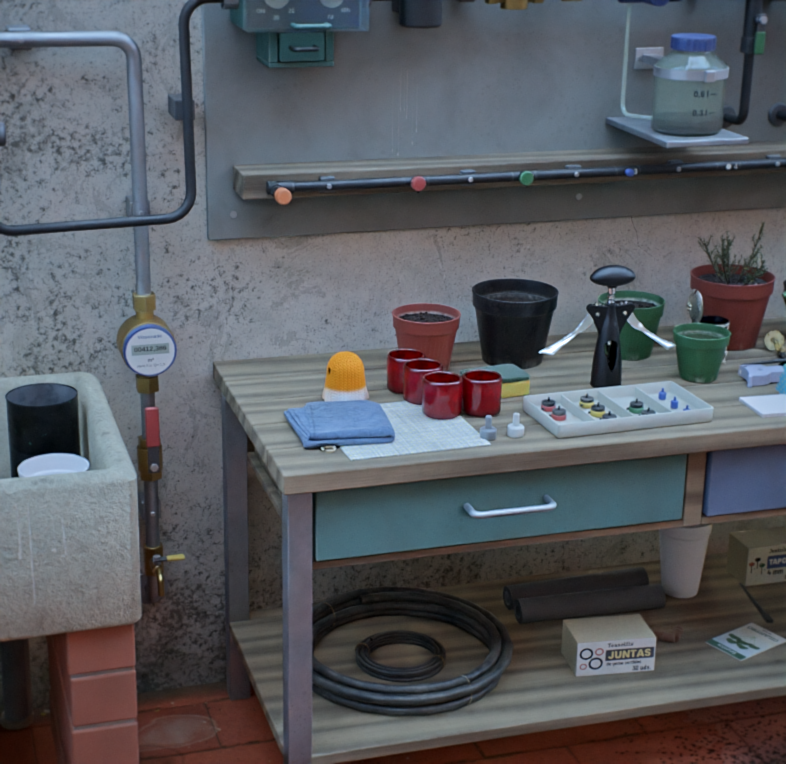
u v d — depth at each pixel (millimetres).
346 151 2513
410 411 2338
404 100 2514
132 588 2103
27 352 2478
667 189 2703
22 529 2030
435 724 2366
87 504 2045
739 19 2641
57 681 2365
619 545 2924
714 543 2985
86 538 2060
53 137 2383
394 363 2401
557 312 2728
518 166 2523
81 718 2164
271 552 2714
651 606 2716
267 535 2701
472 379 2357
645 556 2949
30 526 2032
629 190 2683
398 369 2401
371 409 2297
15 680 2595
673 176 2610
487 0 2435
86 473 2048
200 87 2423
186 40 2311
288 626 2202
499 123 2574
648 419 2285
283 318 2584
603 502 2293
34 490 2018
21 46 2276
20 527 2028
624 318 2435
